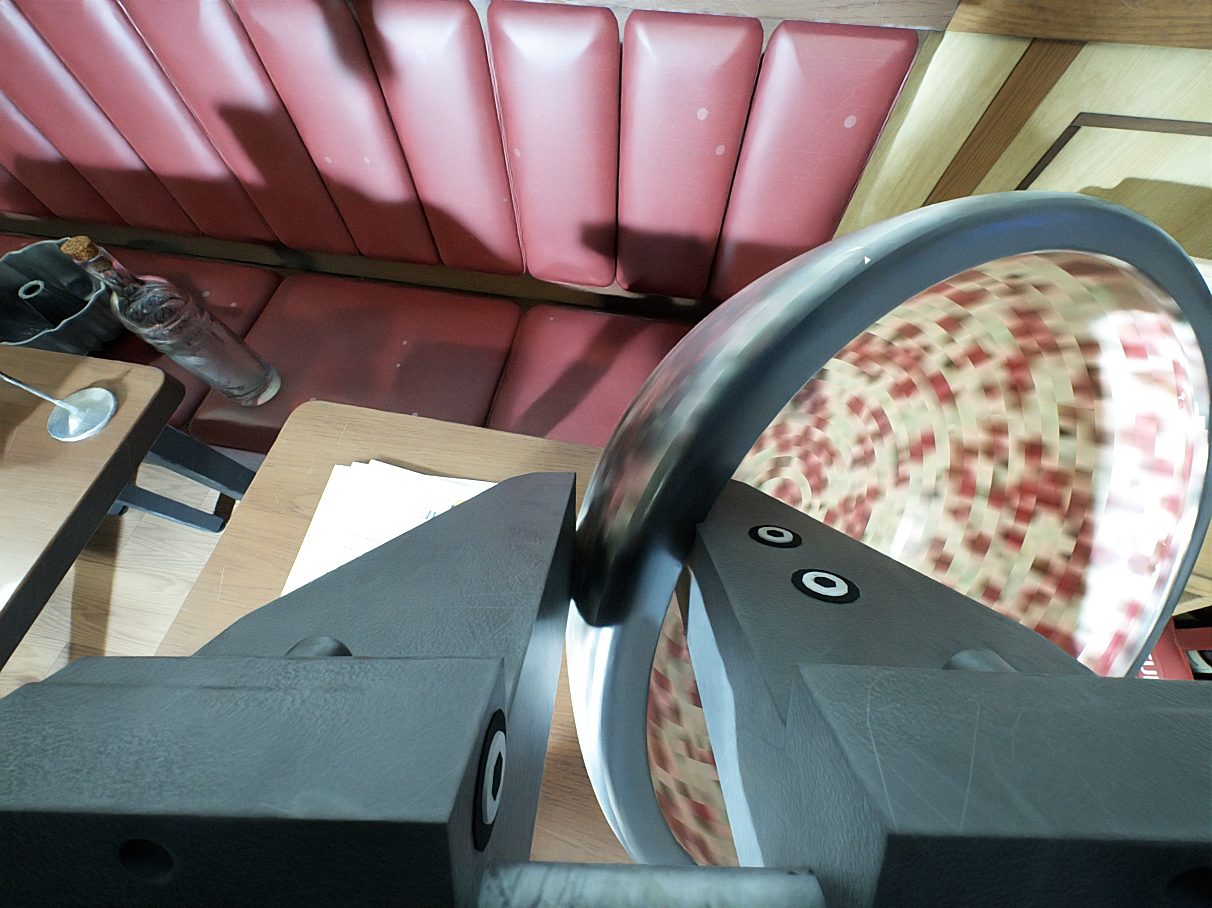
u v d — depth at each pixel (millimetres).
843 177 657
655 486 78
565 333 888
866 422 183
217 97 716
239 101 715
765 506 88
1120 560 154
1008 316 139
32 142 854
